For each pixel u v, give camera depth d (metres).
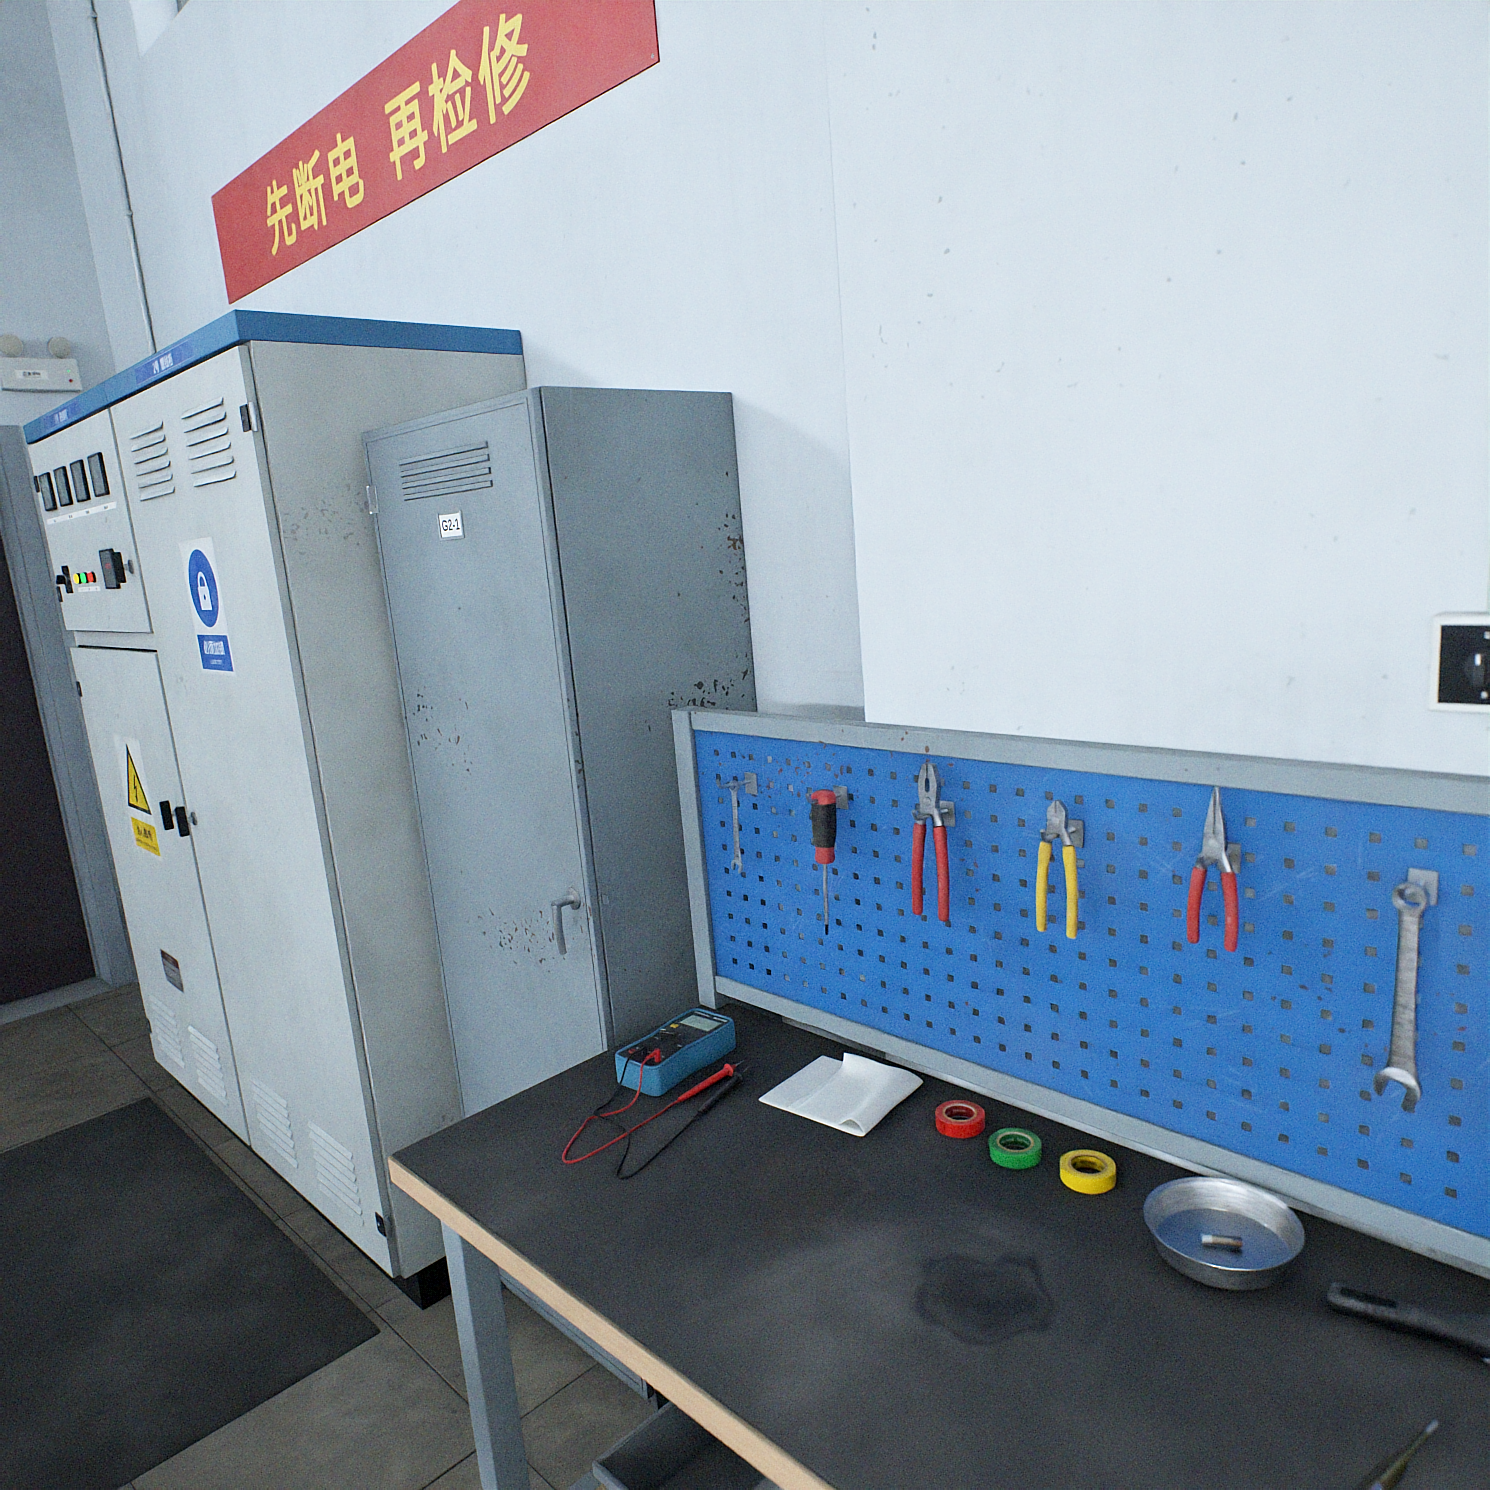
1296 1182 1.143
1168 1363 0.986
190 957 2.870
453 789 2.008
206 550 2.193
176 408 2.156
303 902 2.199
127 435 2.399
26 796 4.201
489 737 1.878
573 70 1.987
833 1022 1.600
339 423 2.016
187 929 2.838
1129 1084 1.269
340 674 2.059
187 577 2.304
